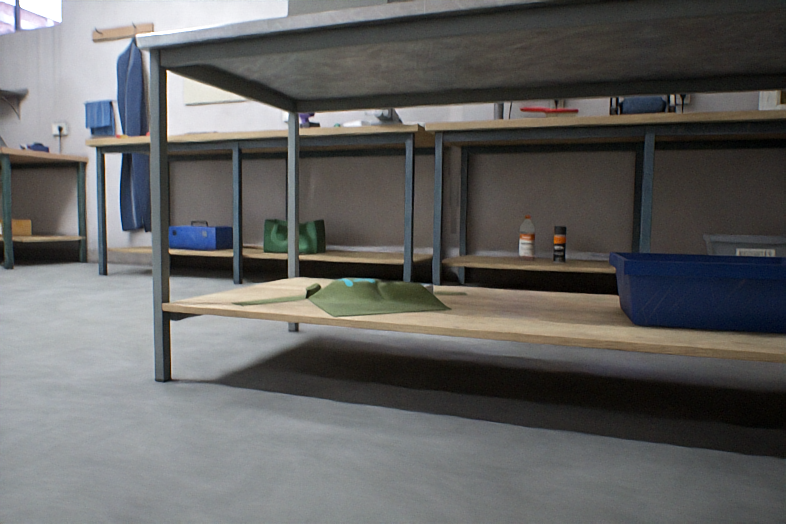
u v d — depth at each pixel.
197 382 1.416
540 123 2.689
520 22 1.064
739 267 1.099
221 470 0.931
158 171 1.371
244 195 4.151
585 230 3.360
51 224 4.843
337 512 0.805
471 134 2.860
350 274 3.894
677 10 0.972
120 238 4.585
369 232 3.834
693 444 1.058
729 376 1.522
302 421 1.161
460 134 2.879
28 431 1.075
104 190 3.741
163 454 0.988
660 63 1.416
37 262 4.663
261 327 2.119
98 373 1.478
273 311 1.308
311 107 1.961
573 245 3.389
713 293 1.130
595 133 2.659
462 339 1.958
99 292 2.971
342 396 1.326
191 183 4.306
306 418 1.178
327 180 3.914
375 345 1.852
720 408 1.262
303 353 1.731
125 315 2.319
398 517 0.793
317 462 0.968
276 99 1.867
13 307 2.464
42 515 0.776
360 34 1.175
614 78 1.580
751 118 2.388
